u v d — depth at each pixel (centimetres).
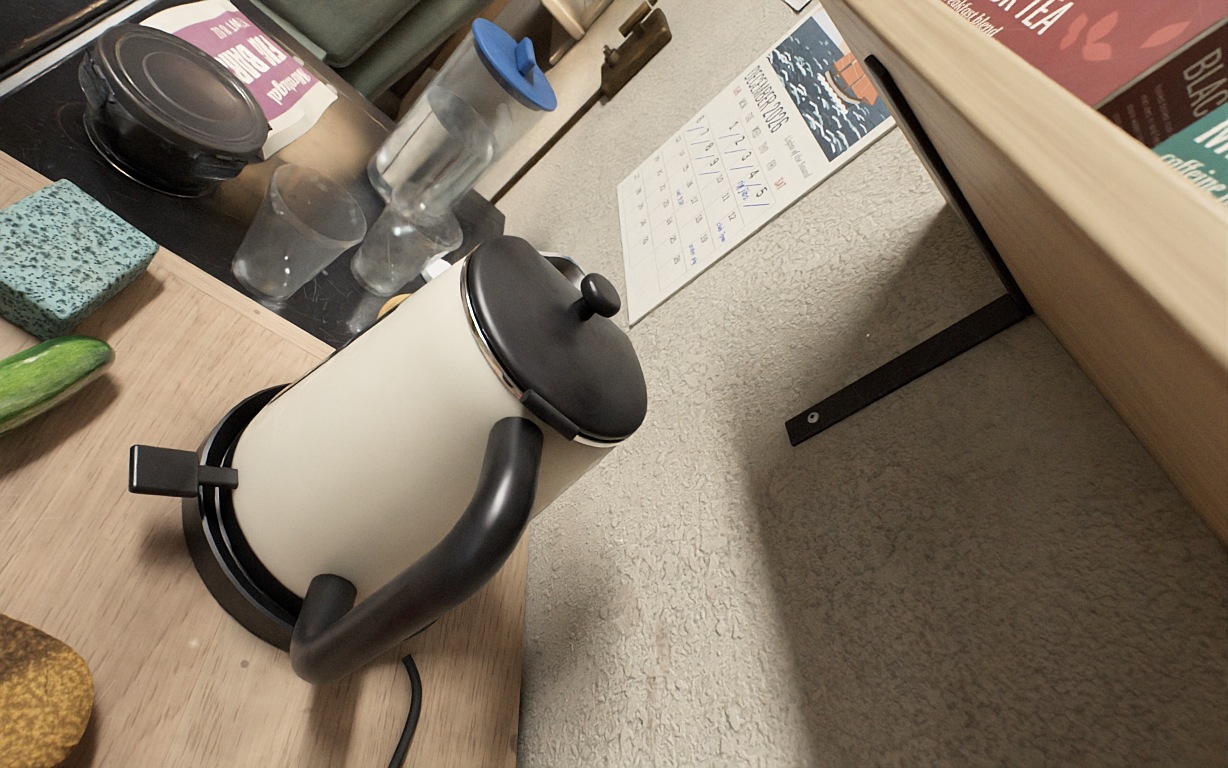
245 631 35.1
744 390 48.2
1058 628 27.3
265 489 33.5
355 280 65.3
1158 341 13.0
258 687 34.2
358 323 62.5
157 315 40.9
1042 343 34.0
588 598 48.7
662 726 38.5
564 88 127.7
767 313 50.8
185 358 40.8
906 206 46.0
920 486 34.8
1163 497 27.1
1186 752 22.9
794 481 40.8
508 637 48.3
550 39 160.5
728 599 39.8
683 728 37.4
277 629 34.7
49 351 32.4
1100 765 24.3
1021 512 30.6
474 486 30.5
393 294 68.6
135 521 34.0
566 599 50.4
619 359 33.9
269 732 33.5
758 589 38.6
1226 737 22.4
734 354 51.1
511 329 28.2
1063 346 32.2
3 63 49.6
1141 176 13.0
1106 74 23.5
